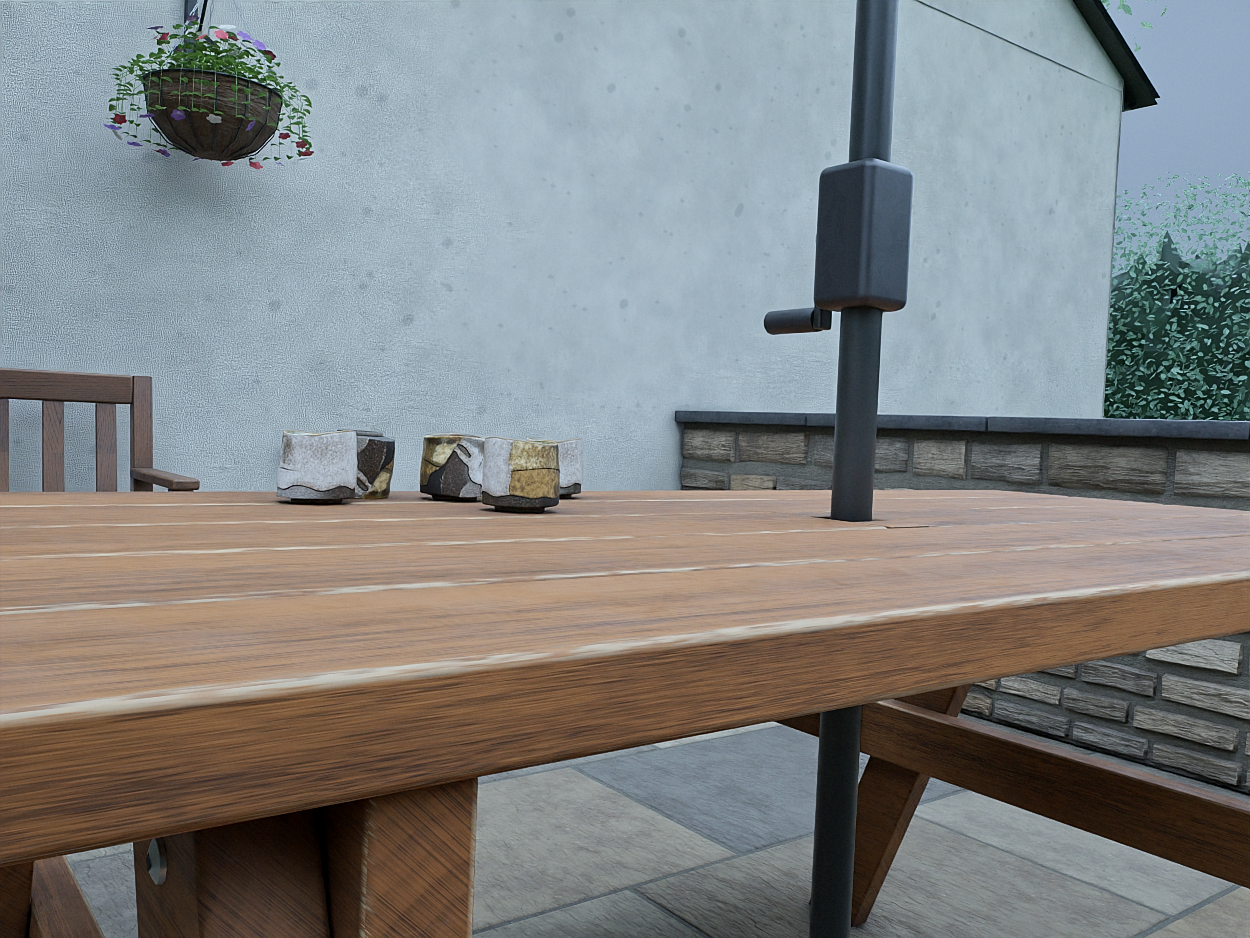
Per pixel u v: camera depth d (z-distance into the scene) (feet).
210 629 1.150
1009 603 1.646
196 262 10.050
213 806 0.919
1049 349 18.969
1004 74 17.687
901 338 16.452
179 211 9.934
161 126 8.969
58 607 1.258
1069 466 9.422
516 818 7.061
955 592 1.682
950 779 5.037
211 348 10.175
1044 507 4.215
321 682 0.974
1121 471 9.038
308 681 0.968
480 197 11.843
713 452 13.254
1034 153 18.343
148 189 9.758
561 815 7.152
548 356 12.520
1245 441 8.288
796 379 15.077
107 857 6.178
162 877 1.145
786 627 1.347
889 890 6.182
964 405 17.523
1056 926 5.812
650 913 5.756
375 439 3.065
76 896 2.879
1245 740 8.262
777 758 8.618
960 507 3.901
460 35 11.590
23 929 2.821
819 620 1.389
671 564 1.879
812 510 3.411
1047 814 4.632
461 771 1.067
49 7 9.199
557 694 1.133
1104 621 1.821
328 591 1.460
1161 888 6.385
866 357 3.056
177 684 0.915
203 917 1.039
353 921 1.069
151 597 1.330
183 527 2.131
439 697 1.047
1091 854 6.873
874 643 1.449
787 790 7.856
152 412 9.428
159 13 9.732
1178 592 1.979
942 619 1.540
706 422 13.298
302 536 2.064
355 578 1.557
